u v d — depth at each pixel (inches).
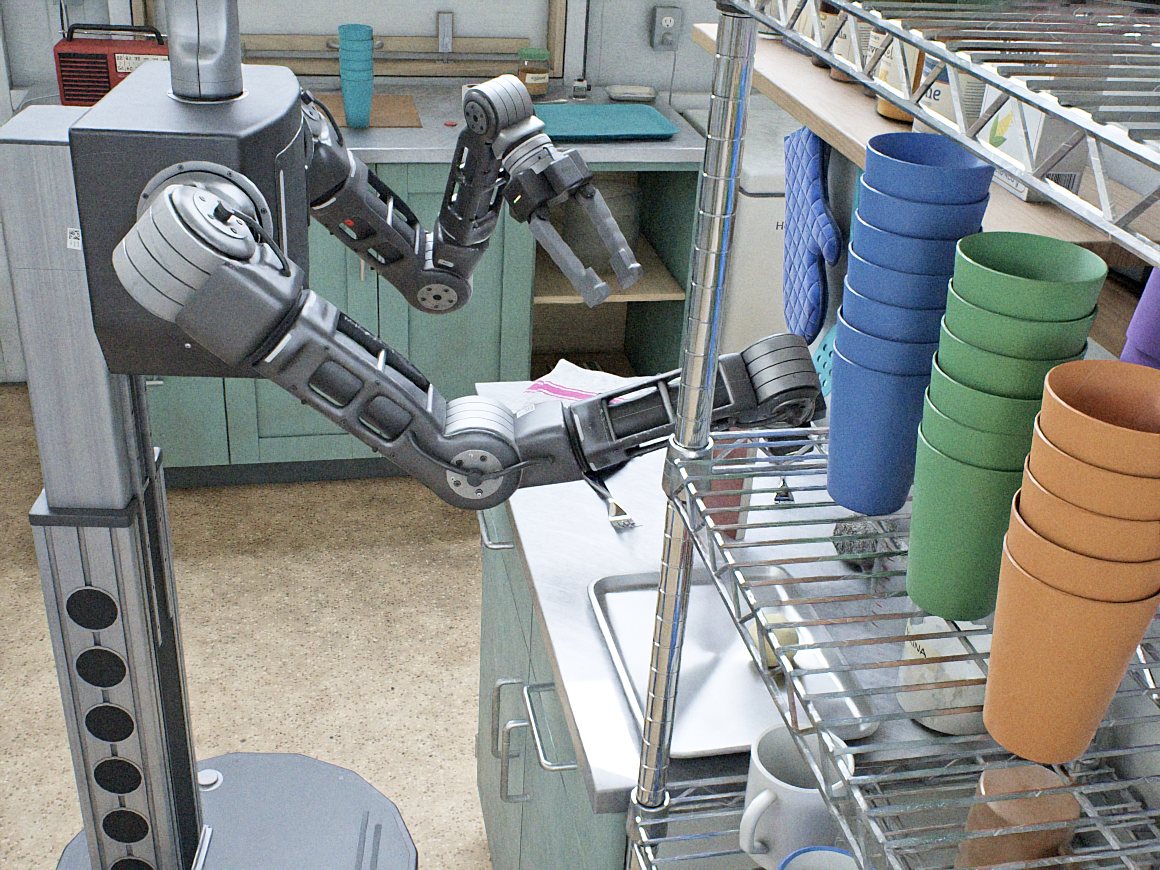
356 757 95.53
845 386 32.30
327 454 126.07
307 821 76.09
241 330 44.85
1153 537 22.55
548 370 141.33
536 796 63.34
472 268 67.79
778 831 39.79
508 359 125.04
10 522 120.41
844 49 55.36
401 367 49.27
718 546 32.48
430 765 95.25
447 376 124.95
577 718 49.05
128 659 60.89
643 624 54.37
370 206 64.84
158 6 128.39
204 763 79.87
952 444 27.59
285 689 101.82
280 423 123.77
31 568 114.15
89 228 47.89
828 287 70.82
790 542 32.55
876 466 32.86
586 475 65.11
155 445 121.90
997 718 25.85
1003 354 26.20
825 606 56.49
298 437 124.54
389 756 95.83
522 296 122.13
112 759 63.62
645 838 41.91
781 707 28.63
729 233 33.40
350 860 73.65
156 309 44.14
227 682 102.15
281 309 44.62
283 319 45.24
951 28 21.54
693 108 140.90
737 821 47.98
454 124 119.70
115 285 49.02
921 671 48.95
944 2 23.92
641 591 56.49
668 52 139.32
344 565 117.41
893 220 29.78
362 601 112.71
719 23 31.08
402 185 114.59
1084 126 16.49
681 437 36.28
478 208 64.71
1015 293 25.53
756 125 132.53
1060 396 24.12
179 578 114.14
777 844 40.04
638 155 116.98
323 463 129.47
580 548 59.44
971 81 45.20
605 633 52.70
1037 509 23.44
